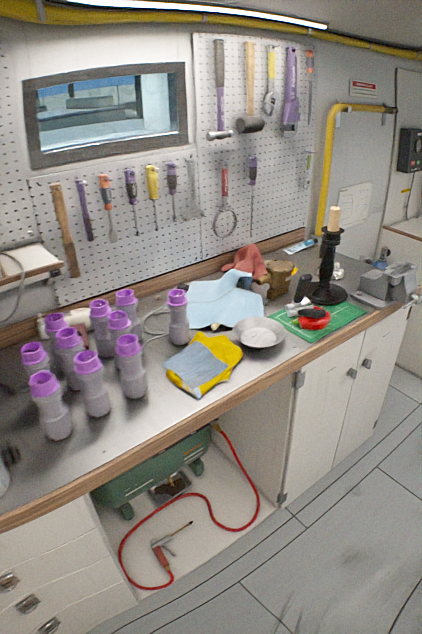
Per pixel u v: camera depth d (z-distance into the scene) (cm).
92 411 86.9
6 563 73.8
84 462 79.0
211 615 124.1
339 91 151.6
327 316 117.0
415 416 202.5
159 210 124.7
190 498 157.7
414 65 174.9
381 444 188.6
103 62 95.3
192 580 137.5
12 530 71.1
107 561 95.8
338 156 168.6
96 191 109.8
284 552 146.1
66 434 83.6
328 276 126.8
